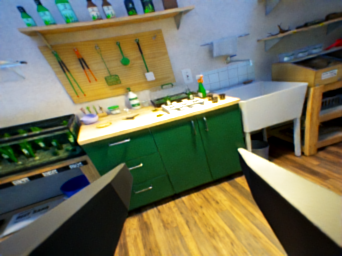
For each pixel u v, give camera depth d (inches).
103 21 55.62
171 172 63.67
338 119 90.21
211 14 70.39
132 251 55.53
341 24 81.70
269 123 68.29
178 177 65.40
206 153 64.80
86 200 2.35
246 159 2.64
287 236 2.11
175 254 52.37
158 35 67.25
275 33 80.18
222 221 58.40
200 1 67.92
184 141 60.25
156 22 66.27
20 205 78.02
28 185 75.69
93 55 64.06
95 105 70.61
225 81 81.72
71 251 2.10
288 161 78.95
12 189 74.69
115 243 2.72
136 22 63.61
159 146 58.32
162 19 66.47
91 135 52.50
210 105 58.60
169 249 53.84
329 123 93.35
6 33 57.61
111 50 64.92
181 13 61.95
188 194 71.09
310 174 70.41
